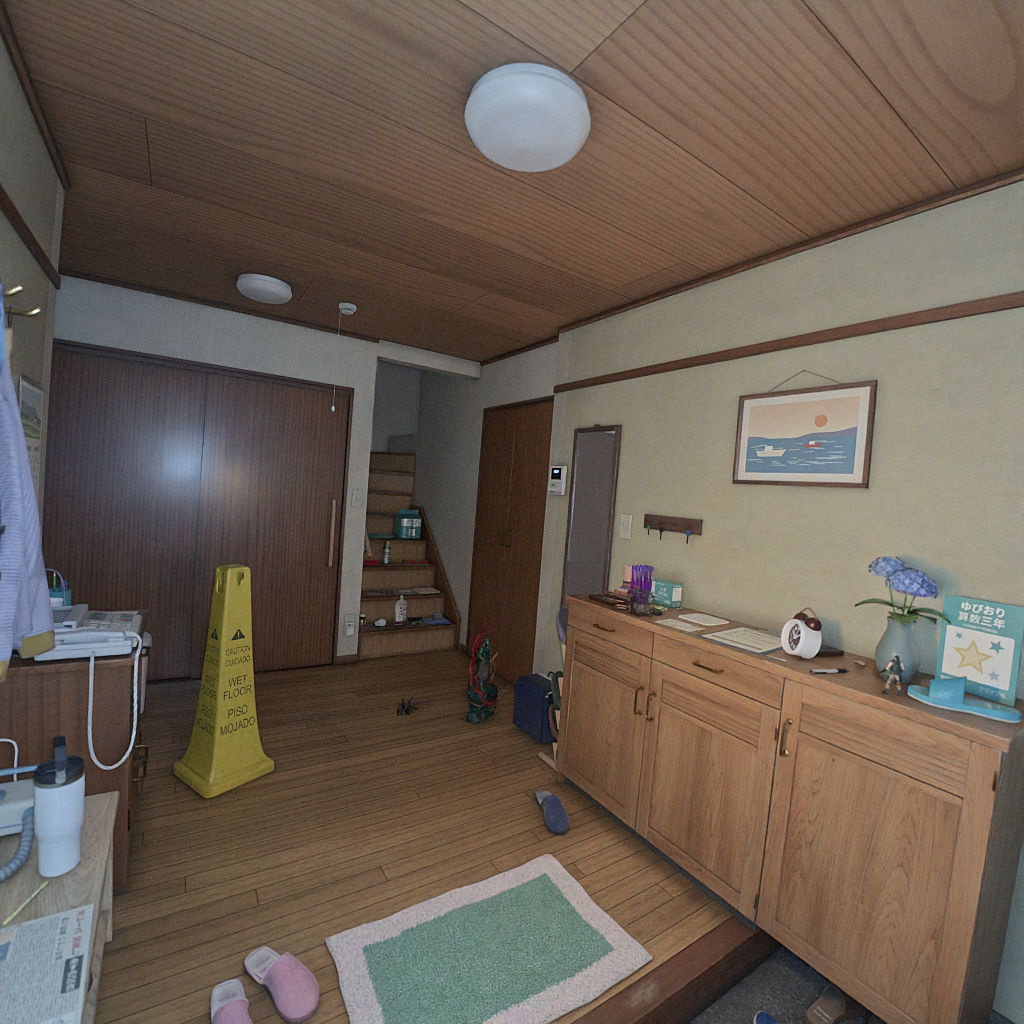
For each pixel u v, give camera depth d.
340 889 1.609
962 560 1.442
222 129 1.473
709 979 1.426
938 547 1.493
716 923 1.580
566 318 2.911
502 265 2.284
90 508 2.831
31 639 1.147
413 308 2.935
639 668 1.945
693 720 1.731
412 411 5.972
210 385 3.088
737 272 2.095
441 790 2.206
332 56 1.186
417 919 1.504
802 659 1.562
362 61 1.197
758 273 2.024
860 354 1.698
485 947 1.428
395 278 2.518
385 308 2.969
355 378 3.558
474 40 1.119
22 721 1.349
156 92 1.329
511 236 2.013
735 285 2.110
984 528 1.403
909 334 1.578
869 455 1.649
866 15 0.970
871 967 1.243
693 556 2.227
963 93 1.125
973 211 1.445
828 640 1.742
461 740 2.669
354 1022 1.186
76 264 2.570
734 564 2.059
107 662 1.441
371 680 3.382
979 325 1.429
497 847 1.871
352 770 2.302
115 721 1.469
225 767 2.084
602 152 1.470
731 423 2.101
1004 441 1.374
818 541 1.788
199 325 3.020
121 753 1.482
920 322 1.545
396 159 1.573
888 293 1.631
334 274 2.518
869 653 1.633
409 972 1.333
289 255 2.329
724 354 2.129
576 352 2.962
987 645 1.310
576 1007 1.271
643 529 2.474
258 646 3.340
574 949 1.441
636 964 1.402
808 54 1.076
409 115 1.374
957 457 1.463
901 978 1.187
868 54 1.057
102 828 1.209
